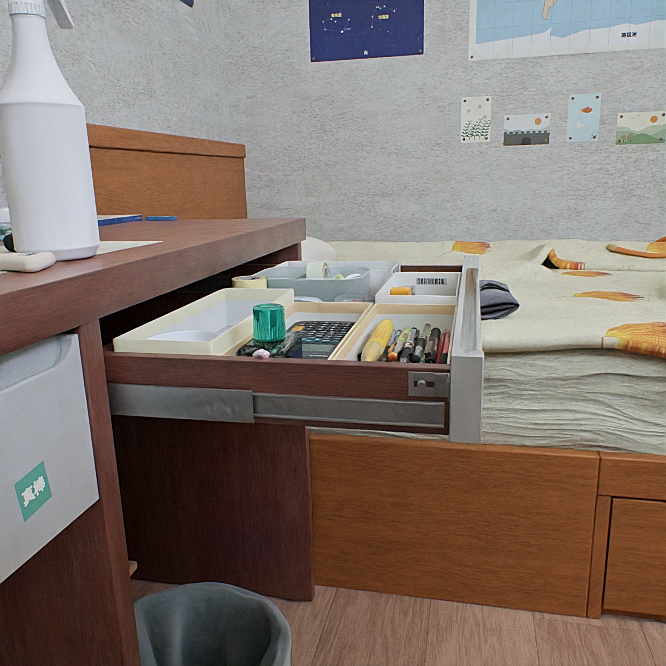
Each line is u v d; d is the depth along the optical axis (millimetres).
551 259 1757
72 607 544
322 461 1200
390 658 1076
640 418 1081
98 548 521
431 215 2234
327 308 743
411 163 2206
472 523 1163
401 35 2110
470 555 1180
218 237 743
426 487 1166
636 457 1073
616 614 1165
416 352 589
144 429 1208
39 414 432
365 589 1249
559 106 2058
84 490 485
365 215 2286
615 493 1089
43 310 425
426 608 1198
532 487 1120
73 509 472
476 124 2126
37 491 432
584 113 2045
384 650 1094
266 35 2208
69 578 537
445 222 2229
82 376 479
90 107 1475
